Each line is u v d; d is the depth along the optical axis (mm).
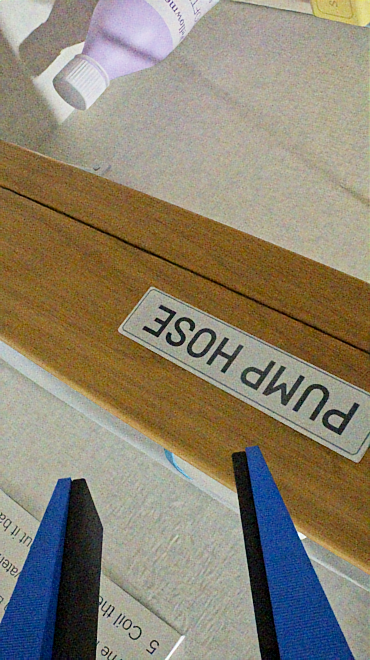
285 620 68
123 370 212
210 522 416
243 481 91
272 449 185
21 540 445
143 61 564
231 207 536
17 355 495
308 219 507
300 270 210
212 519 417
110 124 633
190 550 411
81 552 87
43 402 499
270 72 602
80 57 548
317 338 197
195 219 234
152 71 655
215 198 546
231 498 275
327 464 178
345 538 167
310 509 173
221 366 200
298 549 77
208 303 215
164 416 200
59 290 237
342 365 190
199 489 429
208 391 200
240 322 208
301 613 68
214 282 220
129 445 460
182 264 226
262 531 80
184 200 555
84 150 626
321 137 544
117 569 419
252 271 216
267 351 198
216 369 200
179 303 216
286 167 539
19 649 70
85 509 94
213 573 400
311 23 621
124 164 599
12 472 478
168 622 393
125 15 539
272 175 539
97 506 445
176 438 195
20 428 494
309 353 195
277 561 76
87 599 85
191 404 199
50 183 267
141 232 238
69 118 658
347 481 174
